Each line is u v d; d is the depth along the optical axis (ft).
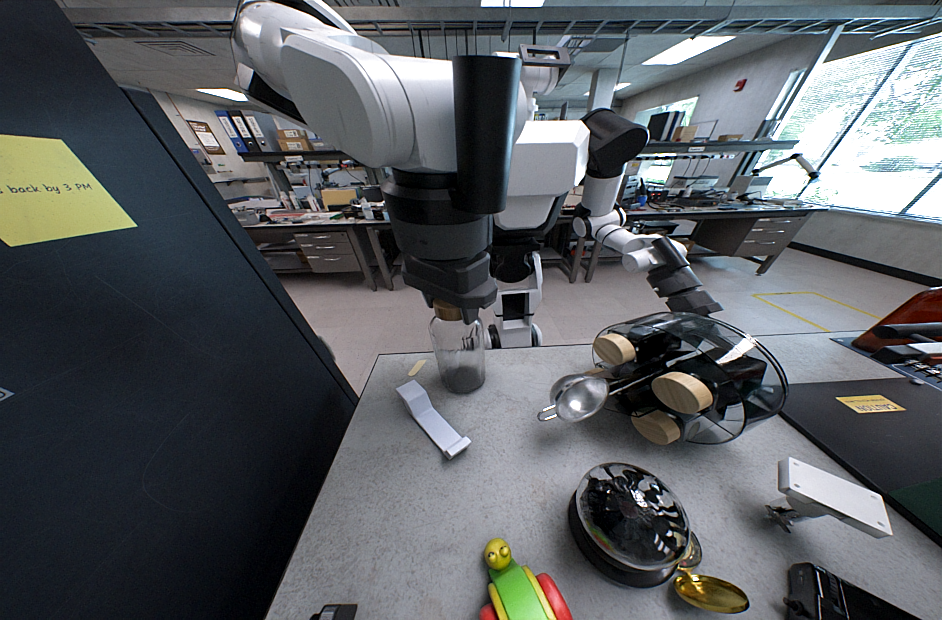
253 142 6.898
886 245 8.601
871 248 8.928
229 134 6.747
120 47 10.117
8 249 0.502
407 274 1.007
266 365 1.088
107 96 0.660
